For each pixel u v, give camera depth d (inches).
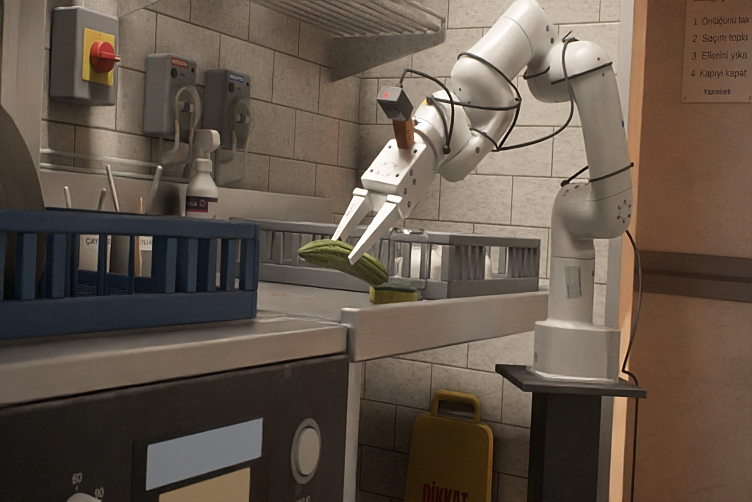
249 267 48.20
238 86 81.14
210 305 45.72
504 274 86.57
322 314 53.50
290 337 46.15
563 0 92.33
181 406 39.22
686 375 133.14
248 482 43.35
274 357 45.09
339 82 99.54
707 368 131.75
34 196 38.21
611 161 63.40
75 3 67.81
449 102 61.99
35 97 61.79
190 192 76.41
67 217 37.86
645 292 135.97
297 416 46.59
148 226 41.82
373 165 61.04
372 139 102.80
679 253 133.44
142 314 41.77
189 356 39.85
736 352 129.89
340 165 100.52
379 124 102.38
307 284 73.99
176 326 44.89
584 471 67.45
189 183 77.02
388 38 94.58
